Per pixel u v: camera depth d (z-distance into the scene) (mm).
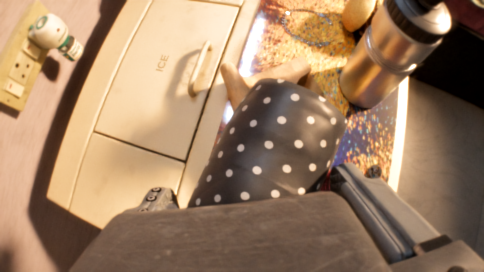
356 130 345
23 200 417
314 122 112
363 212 78
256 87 126
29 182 431
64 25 340
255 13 405
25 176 418
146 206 103
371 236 69
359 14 324
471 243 756
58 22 323
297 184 110
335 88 362
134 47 409
